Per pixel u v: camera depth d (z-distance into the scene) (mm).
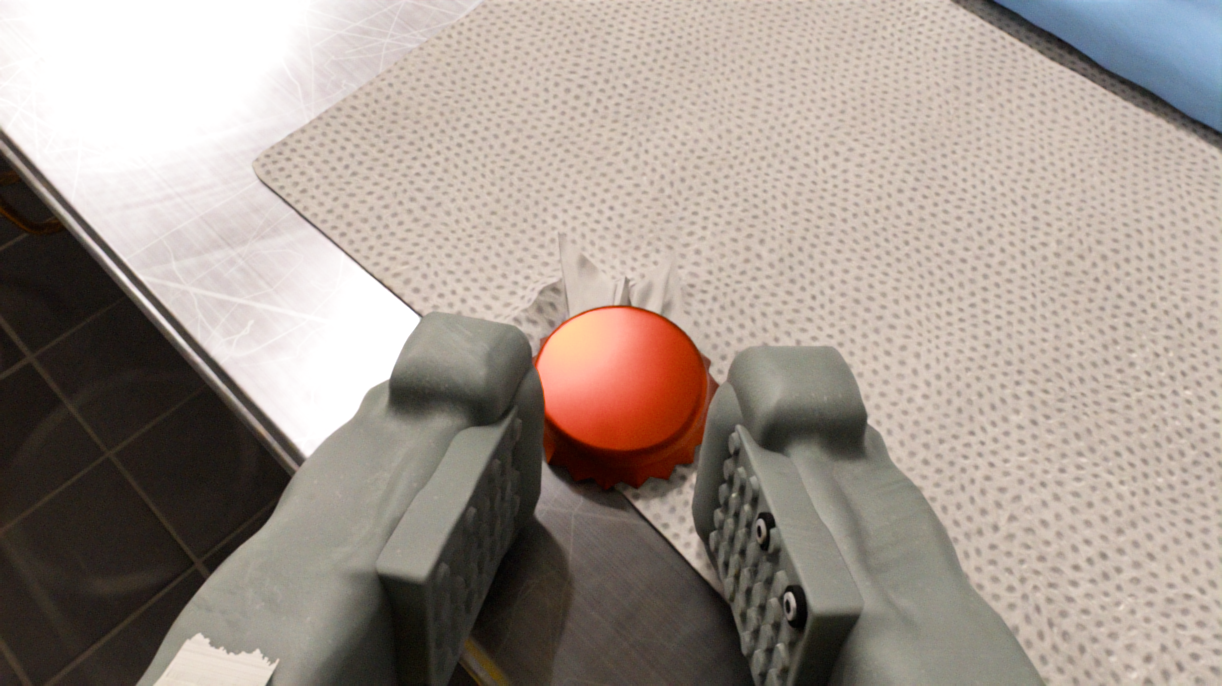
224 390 167
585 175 158
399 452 95
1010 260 151
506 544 108
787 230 153
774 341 141
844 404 100
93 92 166
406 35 177
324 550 83
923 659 77
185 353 172
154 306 167
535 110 166
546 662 115
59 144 159
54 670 949
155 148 159
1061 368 140
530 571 121
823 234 152
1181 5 170
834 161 162
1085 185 160
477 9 181
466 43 175
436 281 145
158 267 145
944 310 145
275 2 181
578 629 117
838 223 154
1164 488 129
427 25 179
